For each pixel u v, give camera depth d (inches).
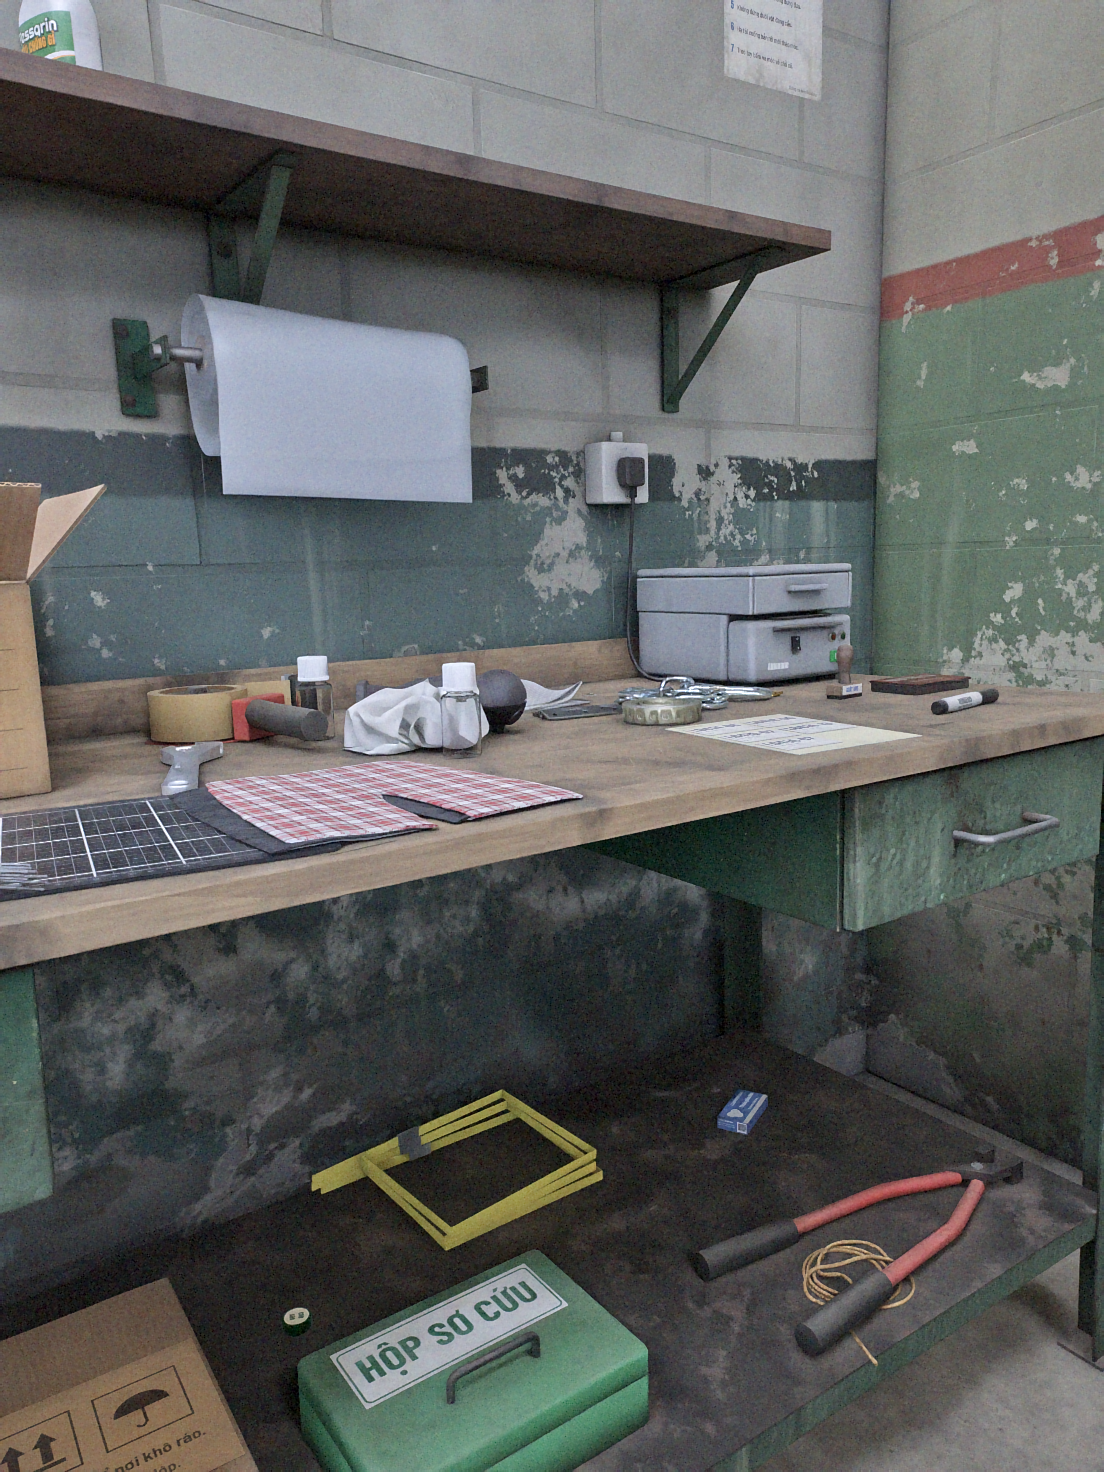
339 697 54.67
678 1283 48.35
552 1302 42.87
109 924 23.89
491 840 29.35
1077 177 63.25
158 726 44.97
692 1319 46.10
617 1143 59.80
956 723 44.42
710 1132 60.66
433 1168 57.94
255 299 47.61
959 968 75.83
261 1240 52.39
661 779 35.14
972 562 71.27
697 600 59.55
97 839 29.05
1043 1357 54.61
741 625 57.11
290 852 27.07
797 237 56.81
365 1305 47.60
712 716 48.56
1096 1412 51.25
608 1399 39.38
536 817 30.46
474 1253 50.82
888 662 77.56
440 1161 58.58
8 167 43.58
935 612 73.96
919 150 71.14
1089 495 64.62
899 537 75.59
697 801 33.56
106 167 43.67
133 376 47.90
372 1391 38.71
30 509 32.42
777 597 57.40
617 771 36.68
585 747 41.56
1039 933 70.58
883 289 74.42
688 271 61.45
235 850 27.44
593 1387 38.89
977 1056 75.55
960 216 69.30
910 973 79.30
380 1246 51.58
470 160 45.74
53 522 38.14
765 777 35.18
